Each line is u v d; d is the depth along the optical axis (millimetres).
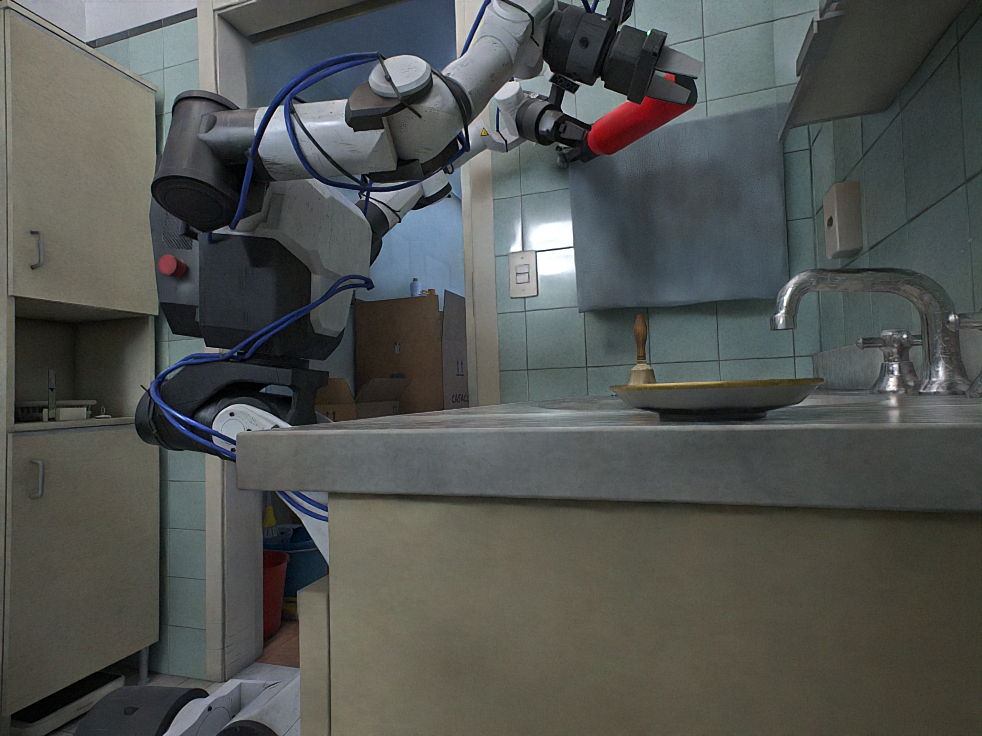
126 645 1608
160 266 844
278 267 820
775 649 206
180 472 1749
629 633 223
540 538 236
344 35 2920
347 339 3396
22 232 1404
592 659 227
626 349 1311
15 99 1408
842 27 598
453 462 242
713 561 214
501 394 1410
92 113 1589
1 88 1408
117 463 1603
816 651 202
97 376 1806
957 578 189
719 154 1183
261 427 846
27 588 1378
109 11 1926
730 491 205
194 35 1786
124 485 1620
